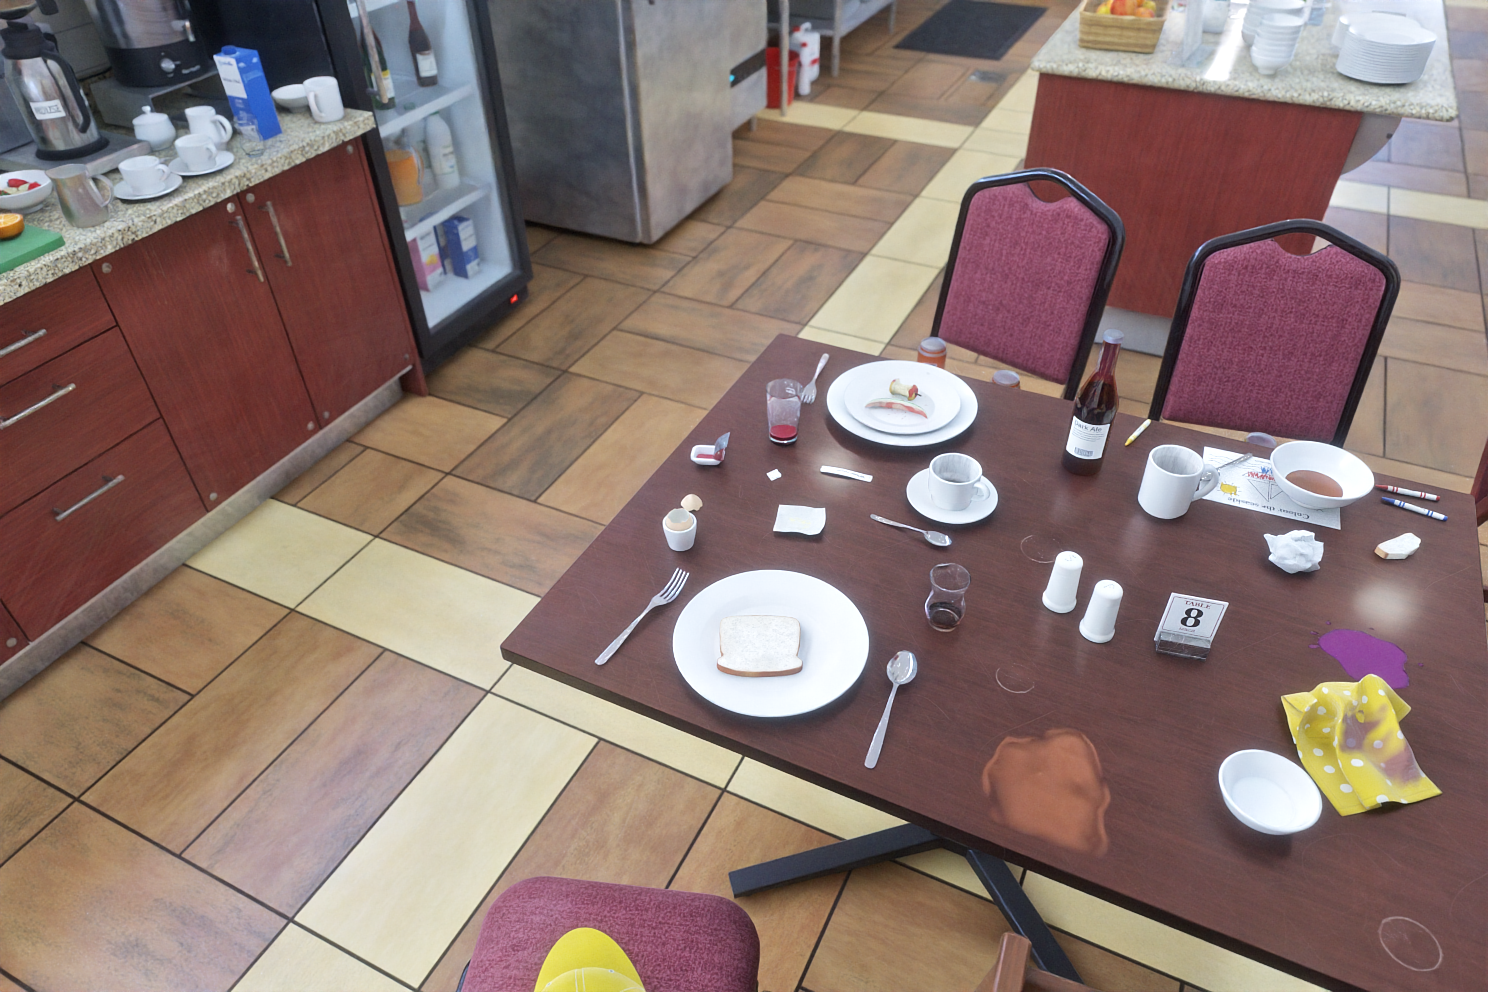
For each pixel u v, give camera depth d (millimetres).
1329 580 1481
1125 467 1694
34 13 2523
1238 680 1341
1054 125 3020
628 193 3868
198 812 2080
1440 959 1052
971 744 1270
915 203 4317
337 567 2639
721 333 3516
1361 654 1371
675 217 4074
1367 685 1266
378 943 1860
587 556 1550
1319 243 3959
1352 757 1225
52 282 2091
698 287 3777
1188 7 2759
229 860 1995
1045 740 1273
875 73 5665
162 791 2121
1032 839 1167
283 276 2612
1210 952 1819
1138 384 3225
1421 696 1315
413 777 2138
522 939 1371
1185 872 1132
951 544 1556
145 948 1861
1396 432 3004
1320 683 1335
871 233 4102
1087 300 2208
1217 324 2076
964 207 2332
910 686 1343
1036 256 2242
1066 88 2944
